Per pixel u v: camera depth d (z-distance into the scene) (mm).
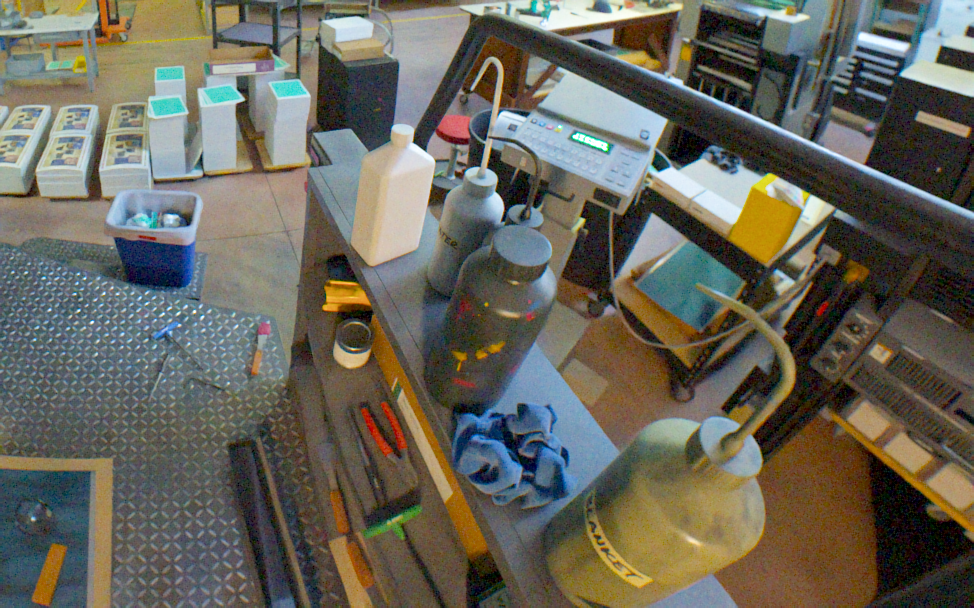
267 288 2061
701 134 254
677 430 152
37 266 1668
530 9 3178
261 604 473
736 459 101
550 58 467
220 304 1985
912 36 2309
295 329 1055
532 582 163
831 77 1118
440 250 560
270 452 883
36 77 4743
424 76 4465
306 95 2983
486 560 276
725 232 858
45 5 9288
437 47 5267
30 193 2988
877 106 1413
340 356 711
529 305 319
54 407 1042
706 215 949
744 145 208
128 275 1844
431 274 577
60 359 1224
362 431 565
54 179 2817
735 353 875
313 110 4006
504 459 264
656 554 102
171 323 1379
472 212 517
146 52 5964
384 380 659
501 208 514
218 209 2753
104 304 1473
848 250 439
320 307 870
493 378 338
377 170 620
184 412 1033
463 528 342
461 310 371
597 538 143
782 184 697
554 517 207
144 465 865
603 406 982
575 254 1617
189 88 4724
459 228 527
